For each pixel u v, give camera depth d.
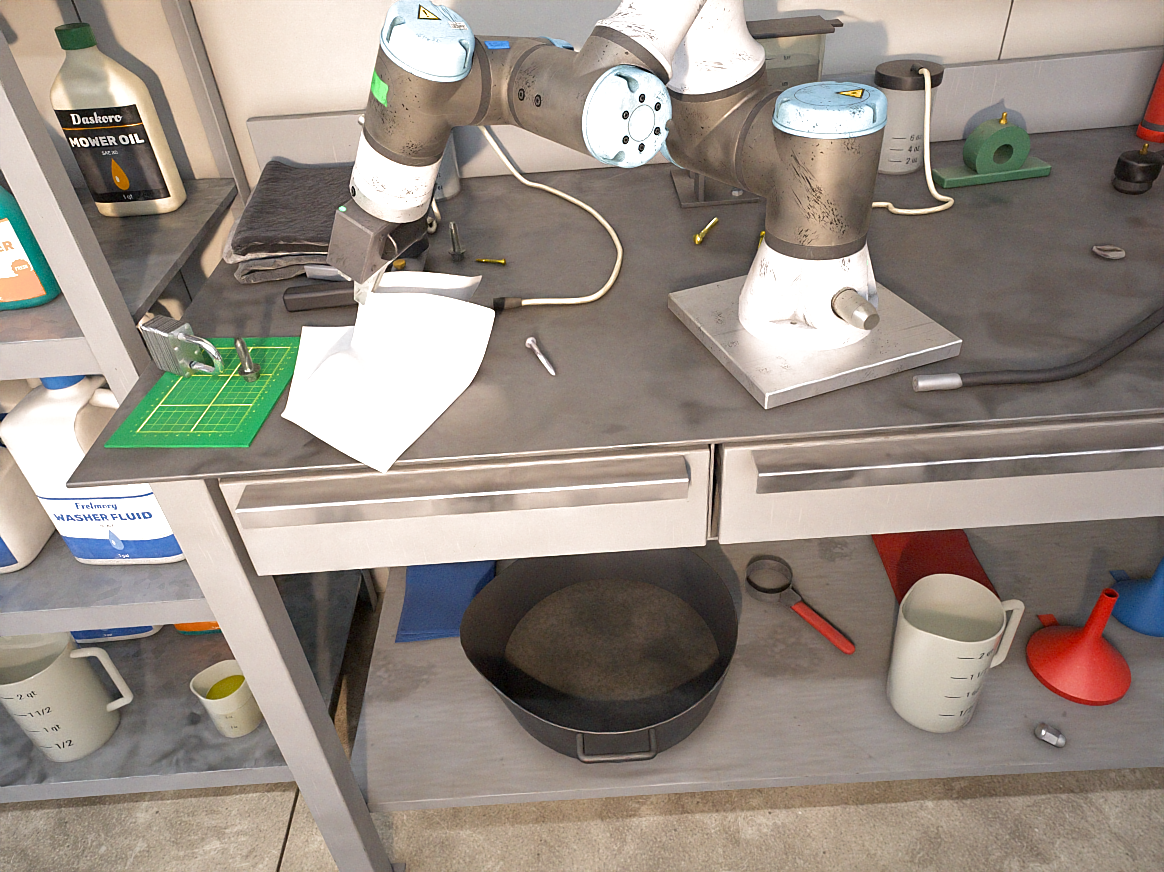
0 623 1.127
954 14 1.131
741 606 1.449
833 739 1.242
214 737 1.405
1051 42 1.156
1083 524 1.552
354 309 0.922
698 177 1.061
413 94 0.585
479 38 0.615
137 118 1.049
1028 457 0.740
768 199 0.743
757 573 1.506
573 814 1.383
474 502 0.752
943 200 1.041
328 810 1.111
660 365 0.795
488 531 0.822
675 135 0.794
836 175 0.686
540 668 1.369
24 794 1.375
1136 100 1.180
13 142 0.745
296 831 1.392
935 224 0.995
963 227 0.984
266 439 0.742
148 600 1.115
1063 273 0.883
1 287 0.905
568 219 1.077
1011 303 0.842
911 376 0.754
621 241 1.015
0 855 1.397
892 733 1.244
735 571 1.514
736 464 0.779
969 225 0.987
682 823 1.360
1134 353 0.760
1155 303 0.825
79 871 1.366
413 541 0.827
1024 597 1.428
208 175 1.231
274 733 1.003
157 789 1.381
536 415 0.744
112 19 1.104
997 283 0.876
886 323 0.794
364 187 0.656
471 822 1.384
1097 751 1.204
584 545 0.837
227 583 0.846
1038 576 1.462
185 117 1.181
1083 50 1.164
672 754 1.239
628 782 1.209
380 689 1.362
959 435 0.766
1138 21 1.145
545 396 0.767
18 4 1.092
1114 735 1.222
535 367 0.806
